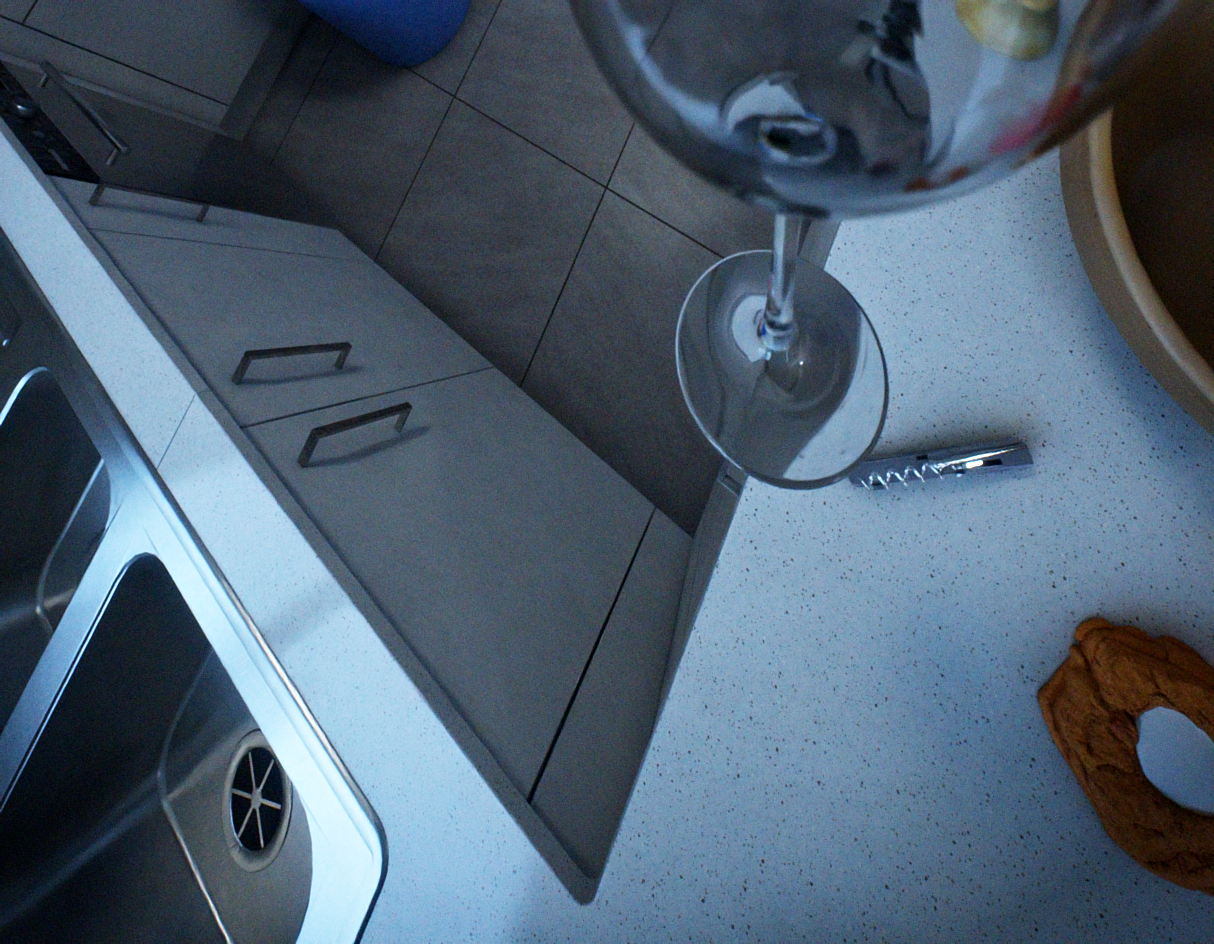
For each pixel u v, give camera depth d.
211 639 0.497
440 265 1.513
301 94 1.885
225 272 0.910
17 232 0.771
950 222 0.400
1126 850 0.285
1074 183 0.293
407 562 0.569
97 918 0.558
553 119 1.526
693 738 0.365
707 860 0.345
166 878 0.605
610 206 1.398
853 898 0.320
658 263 1.316
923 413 0.373
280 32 1.905
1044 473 0.345
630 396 1.252
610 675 0.589
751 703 0.360
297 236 1.263
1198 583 0.310
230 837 0.618
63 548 0.772
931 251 0.399
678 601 0.795
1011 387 0.362
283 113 1.888
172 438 0.580
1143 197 0.360
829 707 0.347
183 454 0.568
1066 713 0.302
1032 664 0.323
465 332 1.432
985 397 0.365
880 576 0.357
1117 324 0.280
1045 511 0.339
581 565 0.739
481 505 0.732
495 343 1.396
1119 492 0.331
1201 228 0.346
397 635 0.462
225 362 0.696
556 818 0.423
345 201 1.688
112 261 0.754
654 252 1.327
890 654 0.344
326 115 1.818
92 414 0.623
